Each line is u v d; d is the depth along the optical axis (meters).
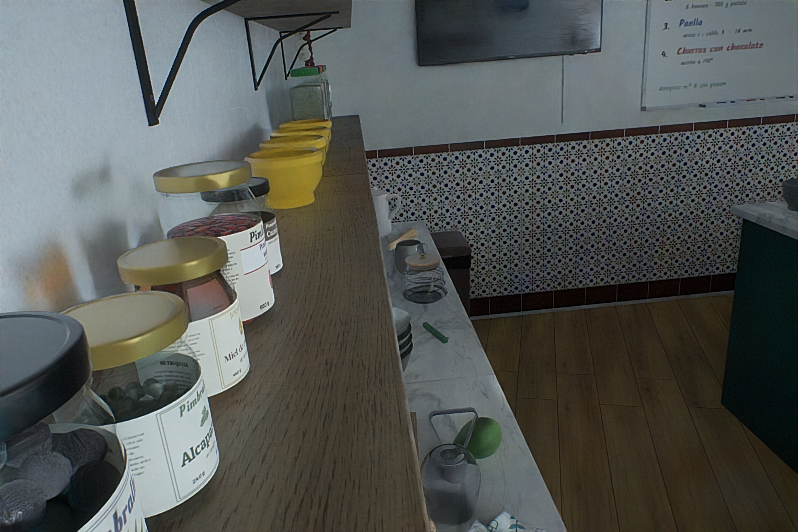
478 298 3.623
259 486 0.309
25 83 0.429
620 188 3.467
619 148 3.389
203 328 0.366
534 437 2.517
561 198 3.459
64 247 0.462
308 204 0.912
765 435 2.357
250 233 0.467
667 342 3.207
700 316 3.470
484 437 0.976
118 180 0.577
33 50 0.444
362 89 3.182
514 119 3.297
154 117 0.682
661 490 2.170
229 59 1.166
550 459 2.376
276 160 0.850
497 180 3.395
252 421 0.366
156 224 0.671
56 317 0.194
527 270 3.590
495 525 0.867
